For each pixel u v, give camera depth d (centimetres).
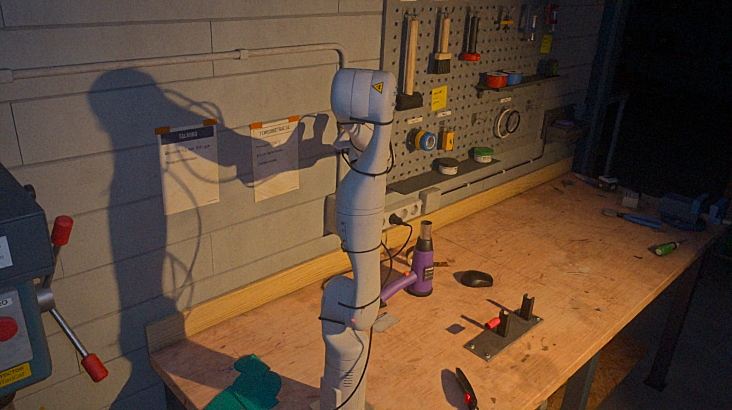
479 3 186.8
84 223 119.7
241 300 155.4
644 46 911.4
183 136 129.1
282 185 154.6
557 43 234.4
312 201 164.9
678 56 857.9
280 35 138.7
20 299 71.8
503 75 195.2
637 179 536.0
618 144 641.9
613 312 165.9
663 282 183.7
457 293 171.9
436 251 196.3
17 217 65.9
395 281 165.0
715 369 281.1
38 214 67.4
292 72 144.9
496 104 213.9
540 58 225.6
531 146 247.6
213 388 129.7
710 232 220.7
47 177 111.4
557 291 175.8
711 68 872.1
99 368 86.7
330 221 169.4
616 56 444.0
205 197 138.6
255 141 143.6
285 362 139.2
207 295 149.1
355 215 99.5
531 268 188.1
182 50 122.4
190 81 126.2
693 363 284.9
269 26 135.7
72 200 116.3
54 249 82.0
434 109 186.7
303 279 170.1
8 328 69.0
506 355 145.5
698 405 257.0
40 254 69.1
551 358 145.1
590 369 170.8
